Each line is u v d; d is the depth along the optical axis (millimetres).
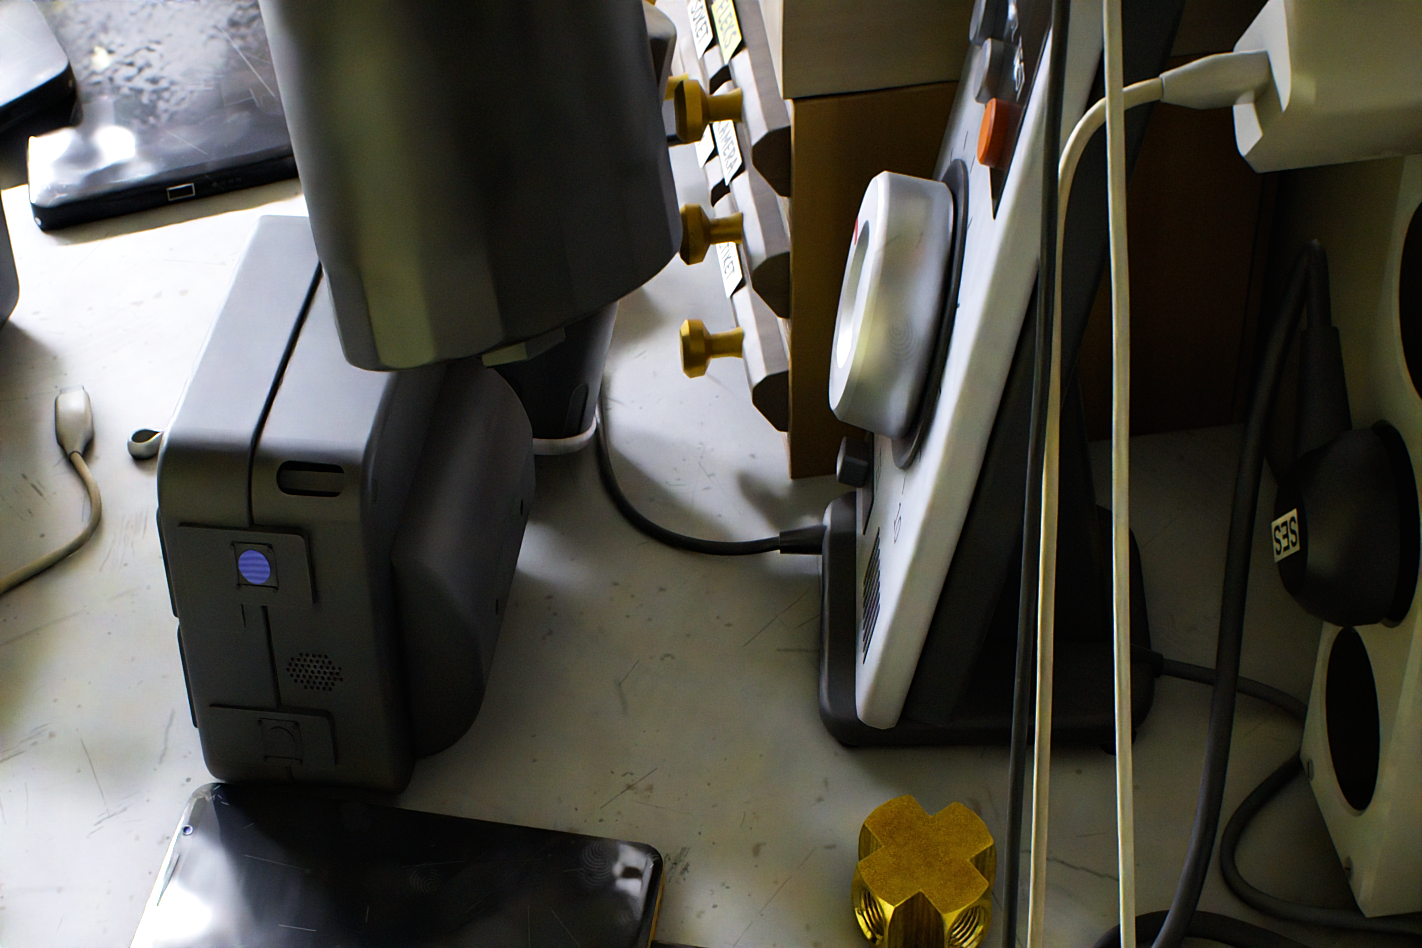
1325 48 449
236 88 915
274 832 632
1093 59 517
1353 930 591
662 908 615
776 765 648
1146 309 708
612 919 602
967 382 563
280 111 900
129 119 905
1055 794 632
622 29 416
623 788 647
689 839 632
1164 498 713
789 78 657
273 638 618
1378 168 624
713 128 822
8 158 912
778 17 654
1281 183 703
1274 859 610
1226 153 680
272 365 615
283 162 878
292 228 660
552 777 652
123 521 748
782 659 678
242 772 647
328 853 625
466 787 652
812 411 720
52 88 909
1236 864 609
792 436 724
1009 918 533
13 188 896
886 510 639
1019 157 534
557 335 448
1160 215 690
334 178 418
